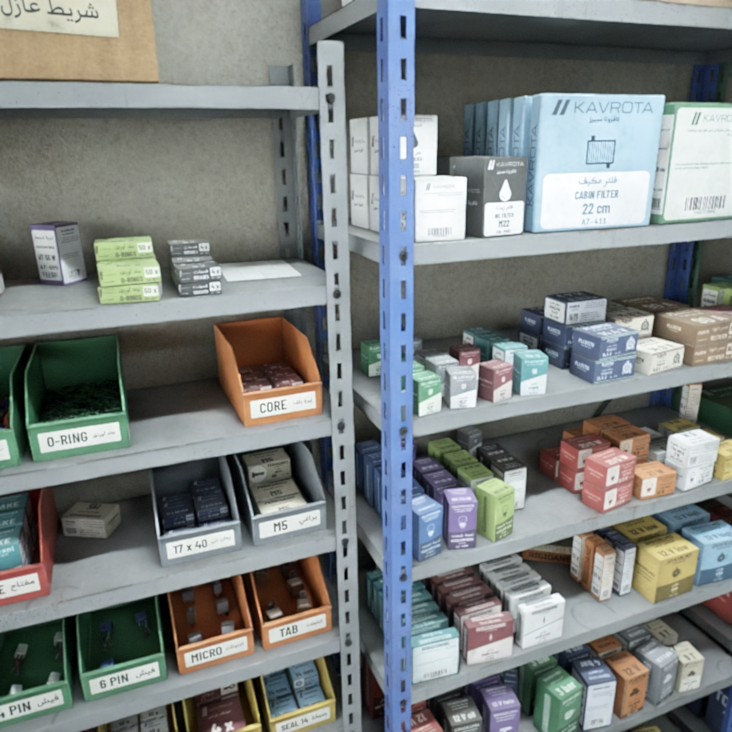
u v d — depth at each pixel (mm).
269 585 1376
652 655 1532
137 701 1101
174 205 1175
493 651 1269
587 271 1578
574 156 1010
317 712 1297
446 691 1241
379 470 1247
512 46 1321
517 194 992
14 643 1225
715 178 1128
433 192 935
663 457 1405
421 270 1405
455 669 1239
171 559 1077
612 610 1407
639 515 1303
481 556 1170
